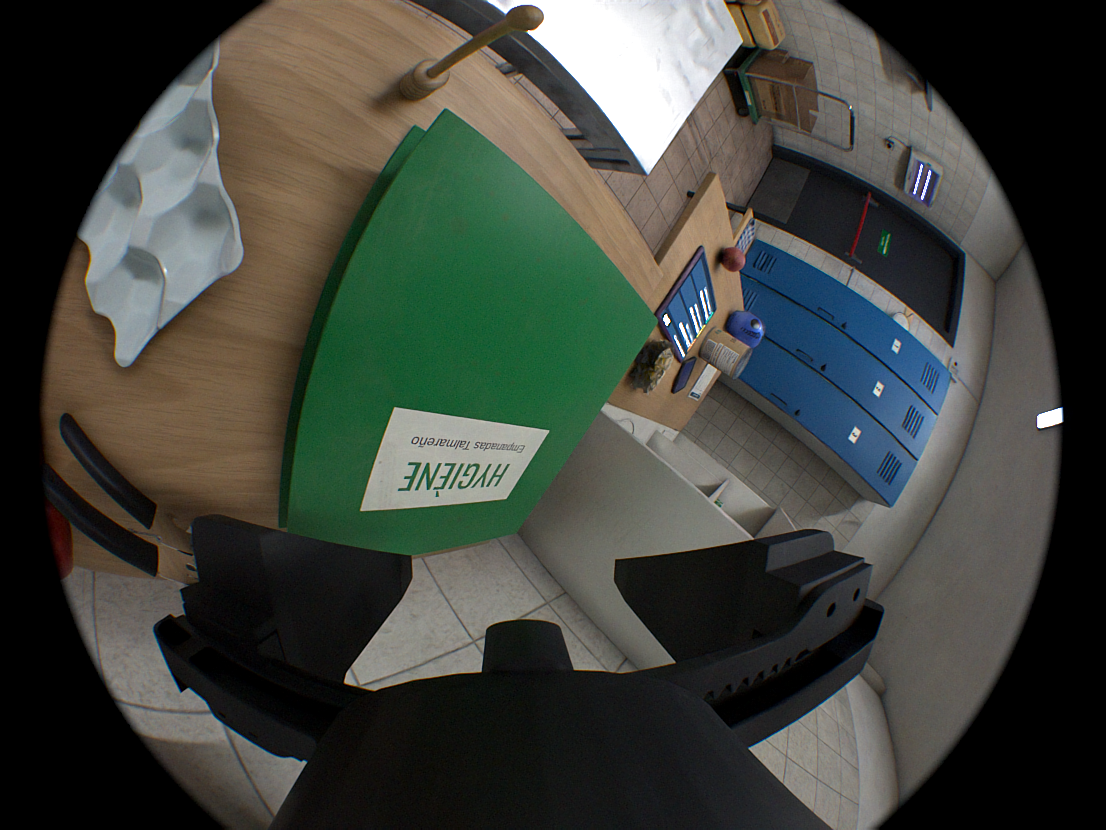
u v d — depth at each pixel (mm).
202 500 133
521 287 181
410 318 147
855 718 358
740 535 340
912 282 1083
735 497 989
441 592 356
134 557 51
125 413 61
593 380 299
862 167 1033
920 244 937
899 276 1163
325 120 77
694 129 1145
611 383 326
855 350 1121
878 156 773
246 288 105
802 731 318
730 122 1219
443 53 80
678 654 74
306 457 146
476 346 187
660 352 545
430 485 235
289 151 76
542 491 375
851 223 1378
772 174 1765
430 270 137
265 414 152
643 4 83
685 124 1094
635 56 137
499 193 131
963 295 663
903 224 1016
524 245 162
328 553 62
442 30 66
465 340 179
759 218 1813
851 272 1345
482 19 81
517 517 375
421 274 136
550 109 761
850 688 519
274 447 168
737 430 1937
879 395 1030
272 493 183
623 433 452
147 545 67
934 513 927
